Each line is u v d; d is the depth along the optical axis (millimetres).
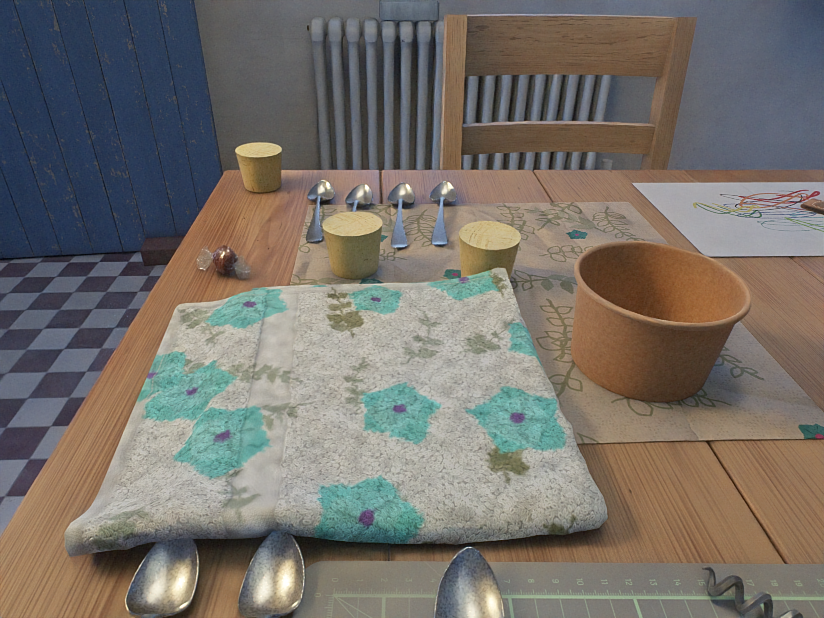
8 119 1766
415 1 1992
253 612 226
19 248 1988
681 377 320
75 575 240
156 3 1662
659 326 296
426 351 344
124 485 268
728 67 2249
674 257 367
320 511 244
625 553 253
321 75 2011
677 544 257
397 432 289
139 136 1851
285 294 395
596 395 337
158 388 326
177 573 239
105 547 236
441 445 283
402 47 1978
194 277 444
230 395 310
